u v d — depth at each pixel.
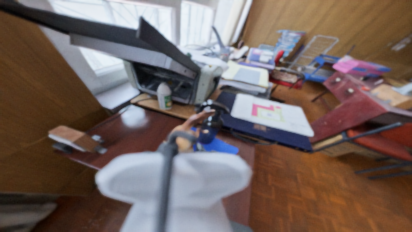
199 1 1.176
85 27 0.249
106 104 0.639
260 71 1.148
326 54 2.875
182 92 0.684
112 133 0.540
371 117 1.018
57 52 0.391
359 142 1.064
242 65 1.251
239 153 0.547
